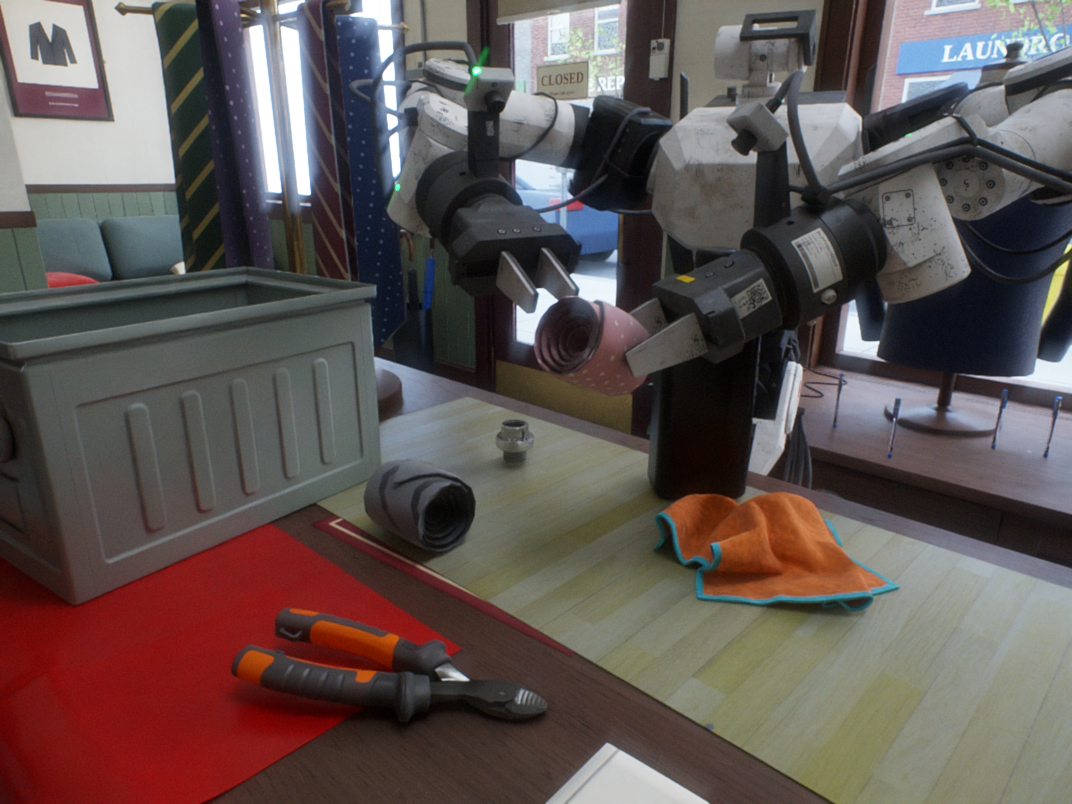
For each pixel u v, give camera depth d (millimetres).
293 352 666
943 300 1855
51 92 4357
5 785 409
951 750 426
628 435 904
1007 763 418
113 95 4582
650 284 2871
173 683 475
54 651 494
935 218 578
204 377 603
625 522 684
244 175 835
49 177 4439
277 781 402
